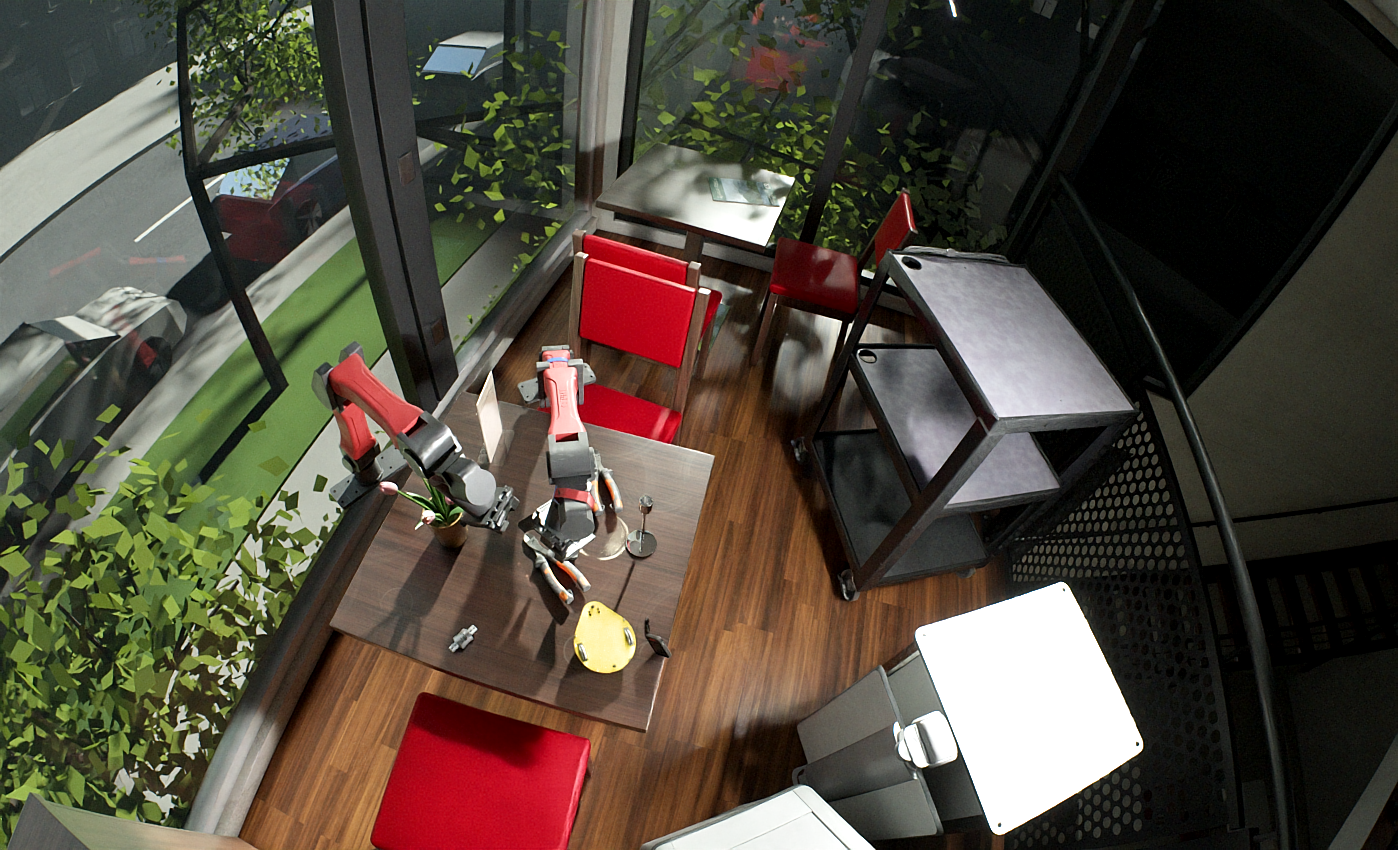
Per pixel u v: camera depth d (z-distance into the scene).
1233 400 3.024
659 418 1.824
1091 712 1.014
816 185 2.825
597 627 1.059
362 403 0.851
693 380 2.627
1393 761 1.964
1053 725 0.989
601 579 1.188
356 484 1.195
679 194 2.232
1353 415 2.740
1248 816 3.863
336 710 1.495
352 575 1.715
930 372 1.907
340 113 1.137
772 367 2.770
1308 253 2.191
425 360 1.929
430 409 2.066
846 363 1.914
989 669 1.051
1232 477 3.494
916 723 0.971
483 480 0.863
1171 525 3.974
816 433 2.279
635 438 1.432
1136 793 4.018
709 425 2.478
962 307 1.505
